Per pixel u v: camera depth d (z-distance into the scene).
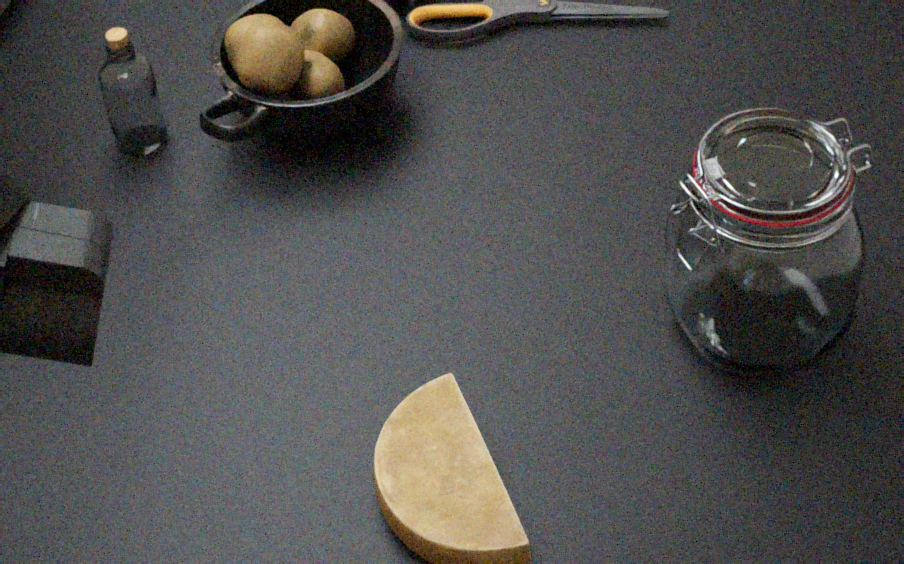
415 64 1.271
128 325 1.107
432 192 1.175
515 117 1.224
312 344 1.086
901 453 0.998
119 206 1.185
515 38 1.286
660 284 1.104
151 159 1.217
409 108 1.237
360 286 1.119
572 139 1.204
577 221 1.148
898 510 0.970
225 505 1.003
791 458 1.002
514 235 1.142
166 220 1.173
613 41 1.277
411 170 1.192
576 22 1.295
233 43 1.189
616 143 1.199
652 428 1.024
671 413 1.031
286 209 1.173
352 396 1.055
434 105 1.238
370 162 1.200
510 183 1.177
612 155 1.190
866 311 1.077
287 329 1.096
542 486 0.999
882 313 1.075
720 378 1.047
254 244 1.151
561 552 0.967
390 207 1.168
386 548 0.976
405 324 1.093
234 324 1.102
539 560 0.964
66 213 0.740
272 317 1.104
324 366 1.073
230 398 1.060
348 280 1.123
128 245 1.158
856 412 1.022
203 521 0.996
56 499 1.013
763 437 1.014
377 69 1.235
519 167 1.188
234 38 1.188
